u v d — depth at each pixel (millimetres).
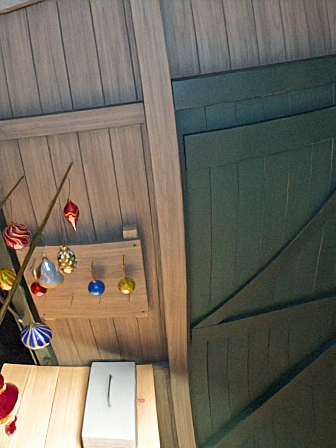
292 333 1024
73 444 787
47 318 1037
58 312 1011
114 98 959
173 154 896
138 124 963
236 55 920
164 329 1052
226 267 1001
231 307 999
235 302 995
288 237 973
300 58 904
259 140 919
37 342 395
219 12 909
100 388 870
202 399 1097
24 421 855
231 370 1066
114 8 930
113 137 972
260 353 1046
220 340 1048
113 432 744
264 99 928
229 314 1004
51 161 997
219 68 927
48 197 1009
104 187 993
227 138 926
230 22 910
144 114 921
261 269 986
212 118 946
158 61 871
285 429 1083
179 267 938
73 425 829
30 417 864
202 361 1069
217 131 926
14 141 995
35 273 992
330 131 898
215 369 1070
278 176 951
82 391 929
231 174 961
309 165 939
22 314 1021
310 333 1018
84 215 1008
